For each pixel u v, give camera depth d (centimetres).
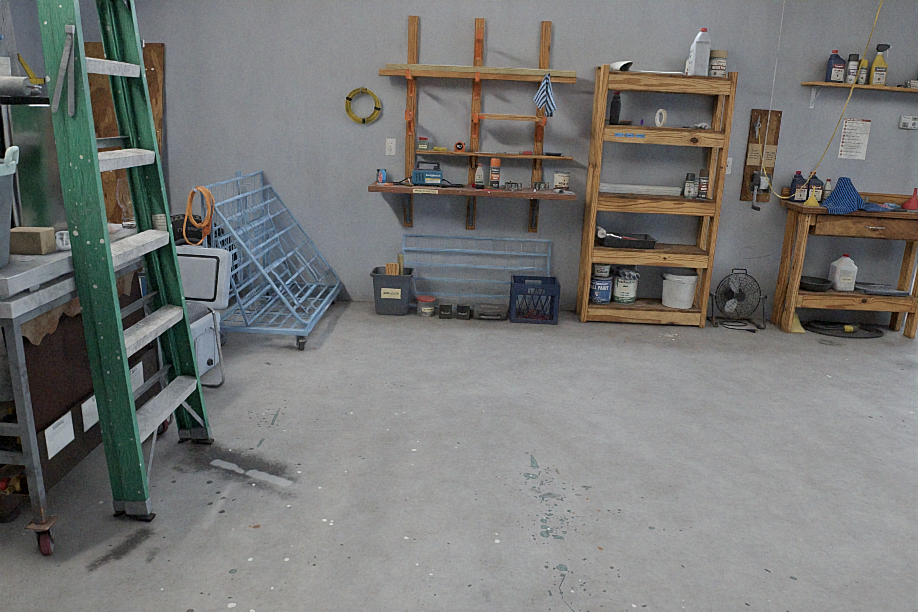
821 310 520.7
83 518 237.4
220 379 365.8
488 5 468.3
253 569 216.3
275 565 218.8
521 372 394.7
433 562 224.2
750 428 332.9
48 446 213.1
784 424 338.7
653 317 493.3
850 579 221.3
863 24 464.9
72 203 216.2
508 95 484.1
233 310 442.3
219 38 477.7
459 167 498.4
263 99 488.4
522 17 469.9
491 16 470.2
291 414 328.1
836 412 355.3
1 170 188.5
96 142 235.1
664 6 465.6
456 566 222.7
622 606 206.6
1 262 197.7
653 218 505.0
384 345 430.1
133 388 269.8
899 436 329.0
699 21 467.6
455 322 483.3
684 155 492.3
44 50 206.4
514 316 486.9
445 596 208.3
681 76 448.6
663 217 504.6
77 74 206.7
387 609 201.6
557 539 239.2
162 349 280.9
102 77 479.9
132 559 217.4
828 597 212.4
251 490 261.4
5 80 220.5
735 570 225.0
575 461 294.7
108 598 199.2
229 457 285.2
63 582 204.5
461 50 476.7
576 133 490.0
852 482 284.1
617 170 496.3
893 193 495.6
